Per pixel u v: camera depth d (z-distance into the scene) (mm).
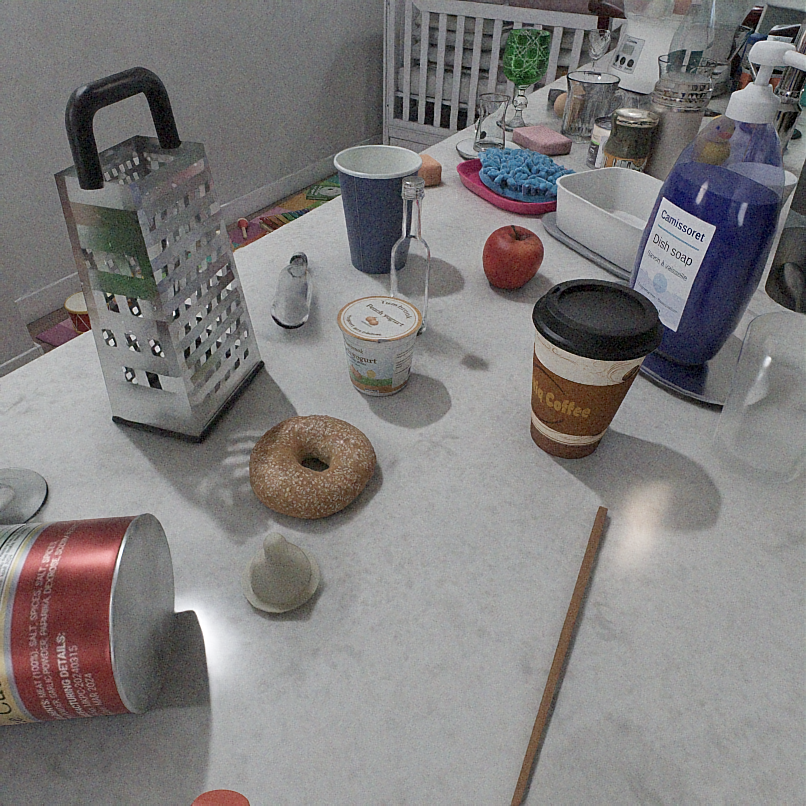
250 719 307
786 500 425
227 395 483
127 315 403
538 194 801
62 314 2277
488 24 3063
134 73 359
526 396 507
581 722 309
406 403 497
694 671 330
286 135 3029
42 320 2243
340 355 547
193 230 408
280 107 2925
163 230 378
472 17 3142
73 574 262
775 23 1281
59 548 272
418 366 536
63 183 357
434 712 311
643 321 381
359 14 3164
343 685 321
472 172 895
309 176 3274
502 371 533
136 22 2171
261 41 2682
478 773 290
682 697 319
